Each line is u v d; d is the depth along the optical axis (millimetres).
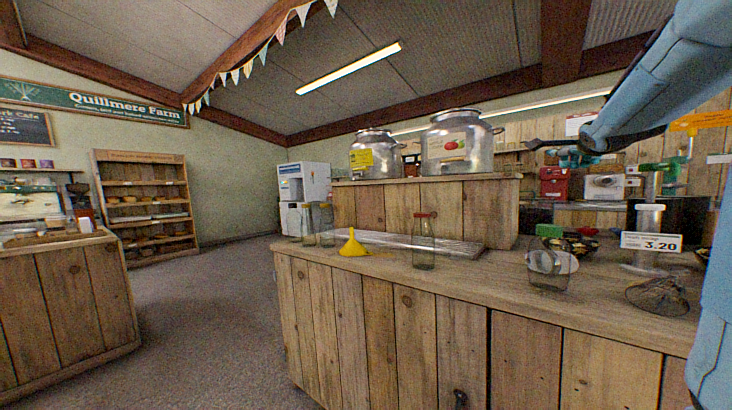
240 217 4270
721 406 100
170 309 1785
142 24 2158
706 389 107
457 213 796
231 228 4153
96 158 2605
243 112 3873
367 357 688
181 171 3339
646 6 1616
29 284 1055
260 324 1539
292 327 925
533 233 905
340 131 3895
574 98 1953
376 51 2230
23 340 1047
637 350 335
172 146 3466
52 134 2611
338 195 1137
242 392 1023
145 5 1949
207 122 3813
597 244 583
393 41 2111
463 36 1993
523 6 1689
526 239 848
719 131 1696
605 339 355
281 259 906
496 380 462
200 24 2101
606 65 1961
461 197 781
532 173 2408
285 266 895
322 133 4165
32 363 1067
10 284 1017
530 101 2356
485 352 469
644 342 323
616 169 1874
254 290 2069
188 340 1400
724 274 106
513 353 436
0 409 985
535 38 1952
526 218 919
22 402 1015
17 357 1036
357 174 1002
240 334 1439
